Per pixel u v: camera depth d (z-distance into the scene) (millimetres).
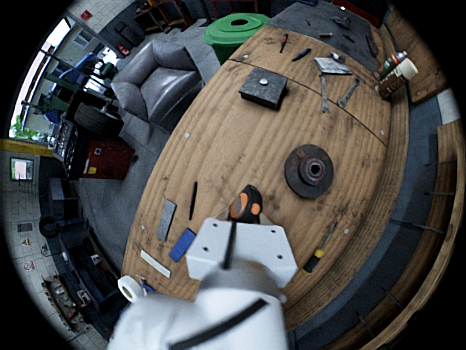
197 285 361
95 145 936
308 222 314
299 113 332
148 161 1480
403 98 173
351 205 289
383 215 200
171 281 381
